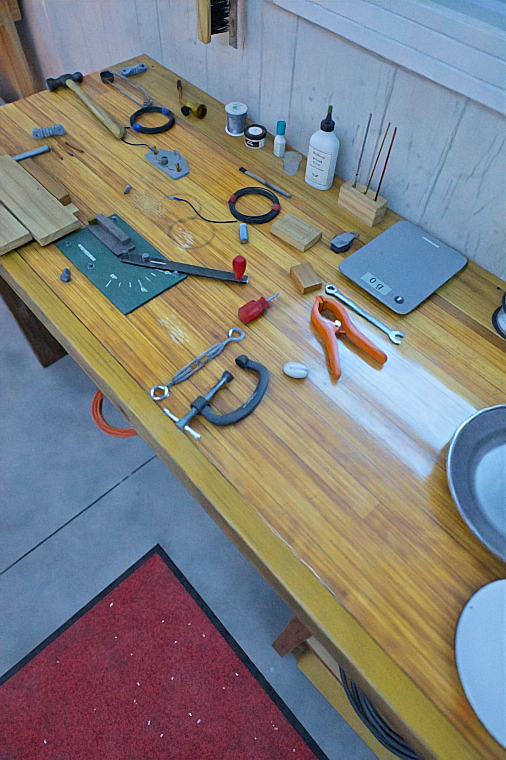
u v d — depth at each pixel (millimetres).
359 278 945
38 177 1063
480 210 933
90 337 874
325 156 1046
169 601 1476
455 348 881
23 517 1607
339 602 648
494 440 773
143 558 1545
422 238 1012
